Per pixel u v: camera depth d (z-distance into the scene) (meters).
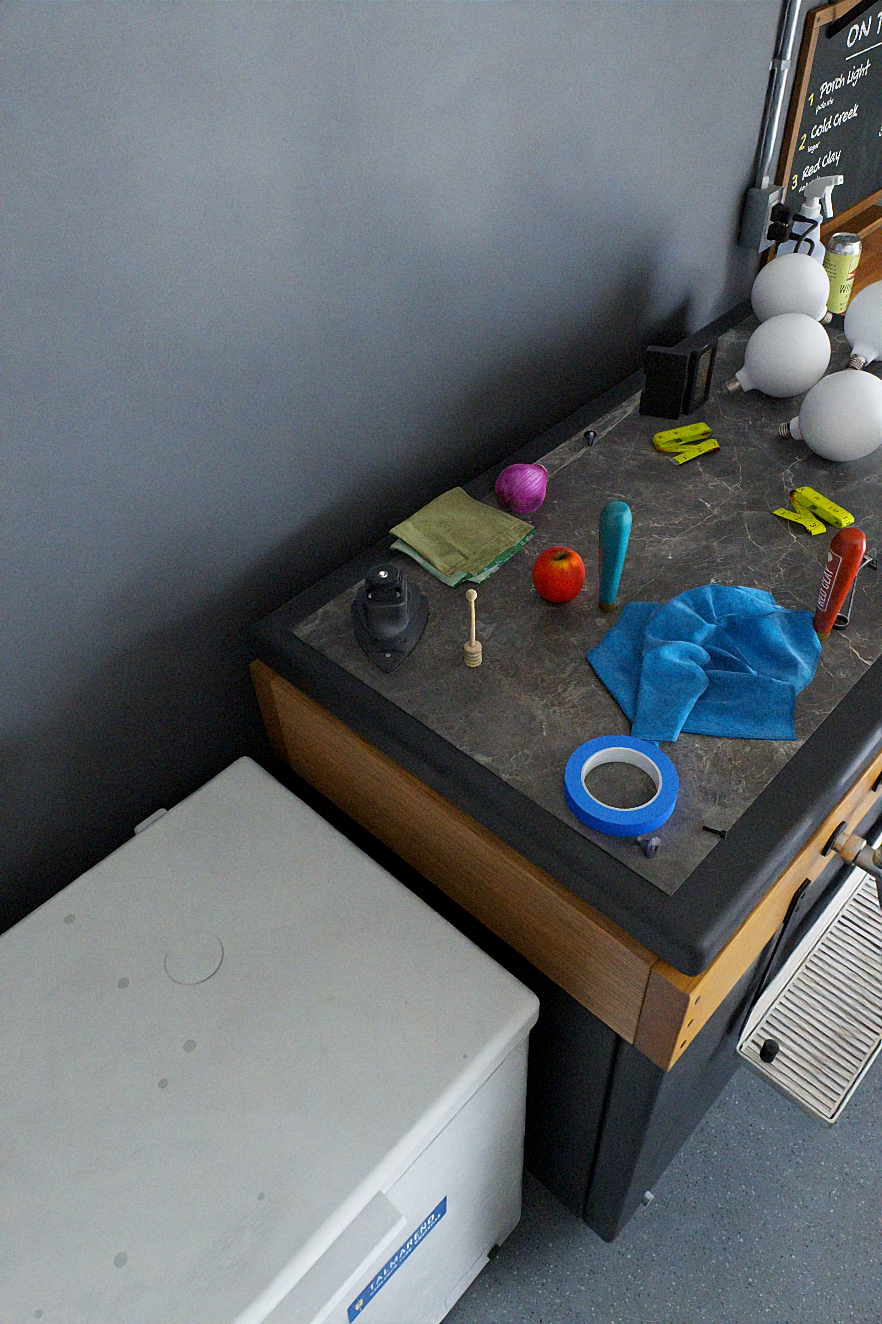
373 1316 1.155
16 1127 0.953
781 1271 1.562
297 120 1.007
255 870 1.151
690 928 0.869
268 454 1.201
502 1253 1.598
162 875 1.152
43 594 1.055
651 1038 1.000
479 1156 1.165
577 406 1.681
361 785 1.182
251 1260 0.862
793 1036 1.333
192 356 1.050
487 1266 1.586
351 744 1.132
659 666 1.058
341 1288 0.861
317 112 1.020
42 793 1.192
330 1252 0.880
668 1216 1.625
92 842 1.301
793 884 1.049
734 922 0.886
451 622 1.167
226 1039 1.006
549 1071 1.296
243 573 1.268
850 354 1.529
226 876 1.147
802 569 1.207
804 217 1.734
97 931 1.102
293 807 1.214
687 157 1.566
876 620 1.136
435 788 1.048
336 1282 0.863
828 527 1.264
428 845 1.137
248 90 0.951
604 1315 1.531
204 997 1.040
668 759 0.977
